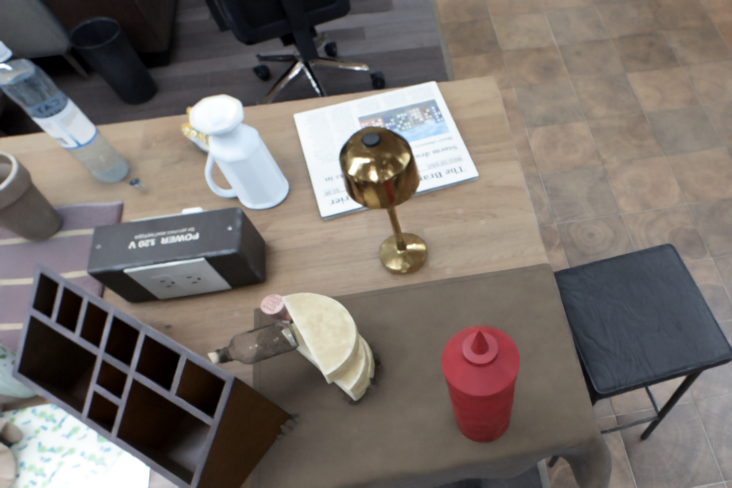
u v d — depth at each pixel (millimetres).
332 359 524
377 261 680
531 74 2232
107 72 2008
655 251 1013
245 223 628
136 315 646
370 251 687
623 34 2349
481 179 742
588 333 930
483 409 437
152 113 2139
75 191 736
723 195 1930
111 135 784
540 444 569
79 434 578
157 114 2136
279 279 668
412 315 643
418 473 563
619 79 2215
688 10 2424
